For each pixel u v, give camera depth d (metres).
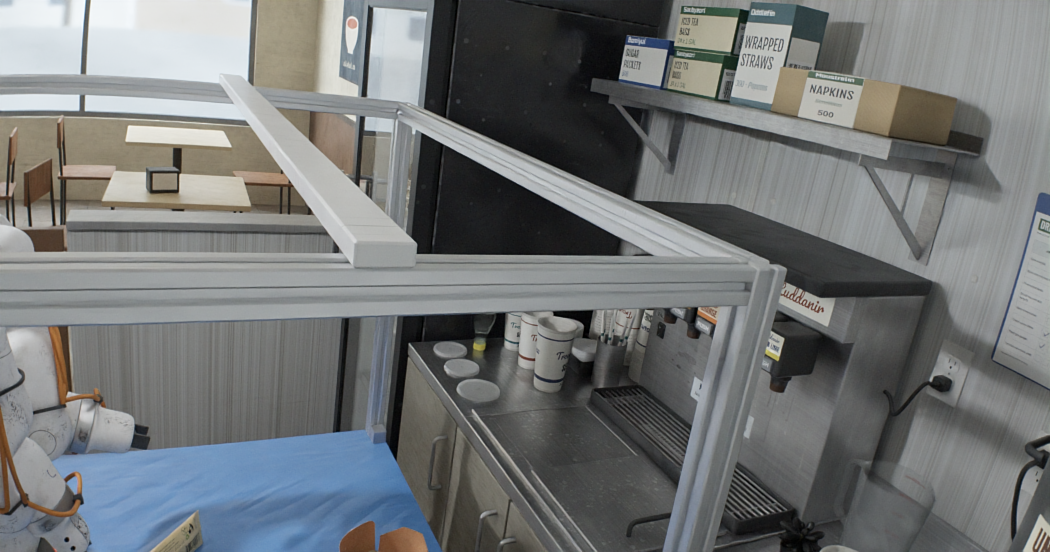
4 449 0.695
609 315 2.206
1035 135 1.212
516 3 1.906
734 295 0.542
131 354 2.501
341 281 0.408
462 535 1.725
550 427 1.712
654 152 2.083
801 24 1.483
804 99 1.406
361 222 0.444
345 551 1.003
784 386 1.398
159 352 2.541
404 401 2.109
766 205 1.805
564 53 2.010
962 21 1.332
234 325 2.625
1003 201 1.280
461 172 1.996
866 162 1.285
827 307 1.359
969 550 1.310
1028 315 1.230
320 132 6.337
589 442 1.673
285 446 1.463
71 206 5.907
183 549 1.103
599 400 1.821
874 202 1.535
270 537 1.205
